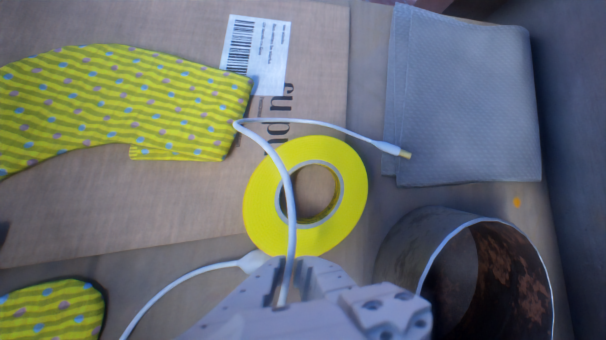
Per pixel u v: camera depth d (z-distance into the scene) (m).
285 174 0.142
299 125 0.257
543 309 0.212
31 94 0.189
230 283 0.209
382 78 0.311
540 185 0.357
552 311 0.206
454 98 0.331
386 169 0.280
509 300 0.241
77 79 0.201
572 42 0.349
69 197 0.185
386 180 0.279
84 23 0.216
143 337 0.183
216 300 0.203
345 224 0.220
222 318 0.086
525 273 0.232
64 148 0.187
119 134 0.197
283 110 0.255
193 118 0.214
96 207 0.189
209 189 0.216
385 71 0.316
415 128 0.300
